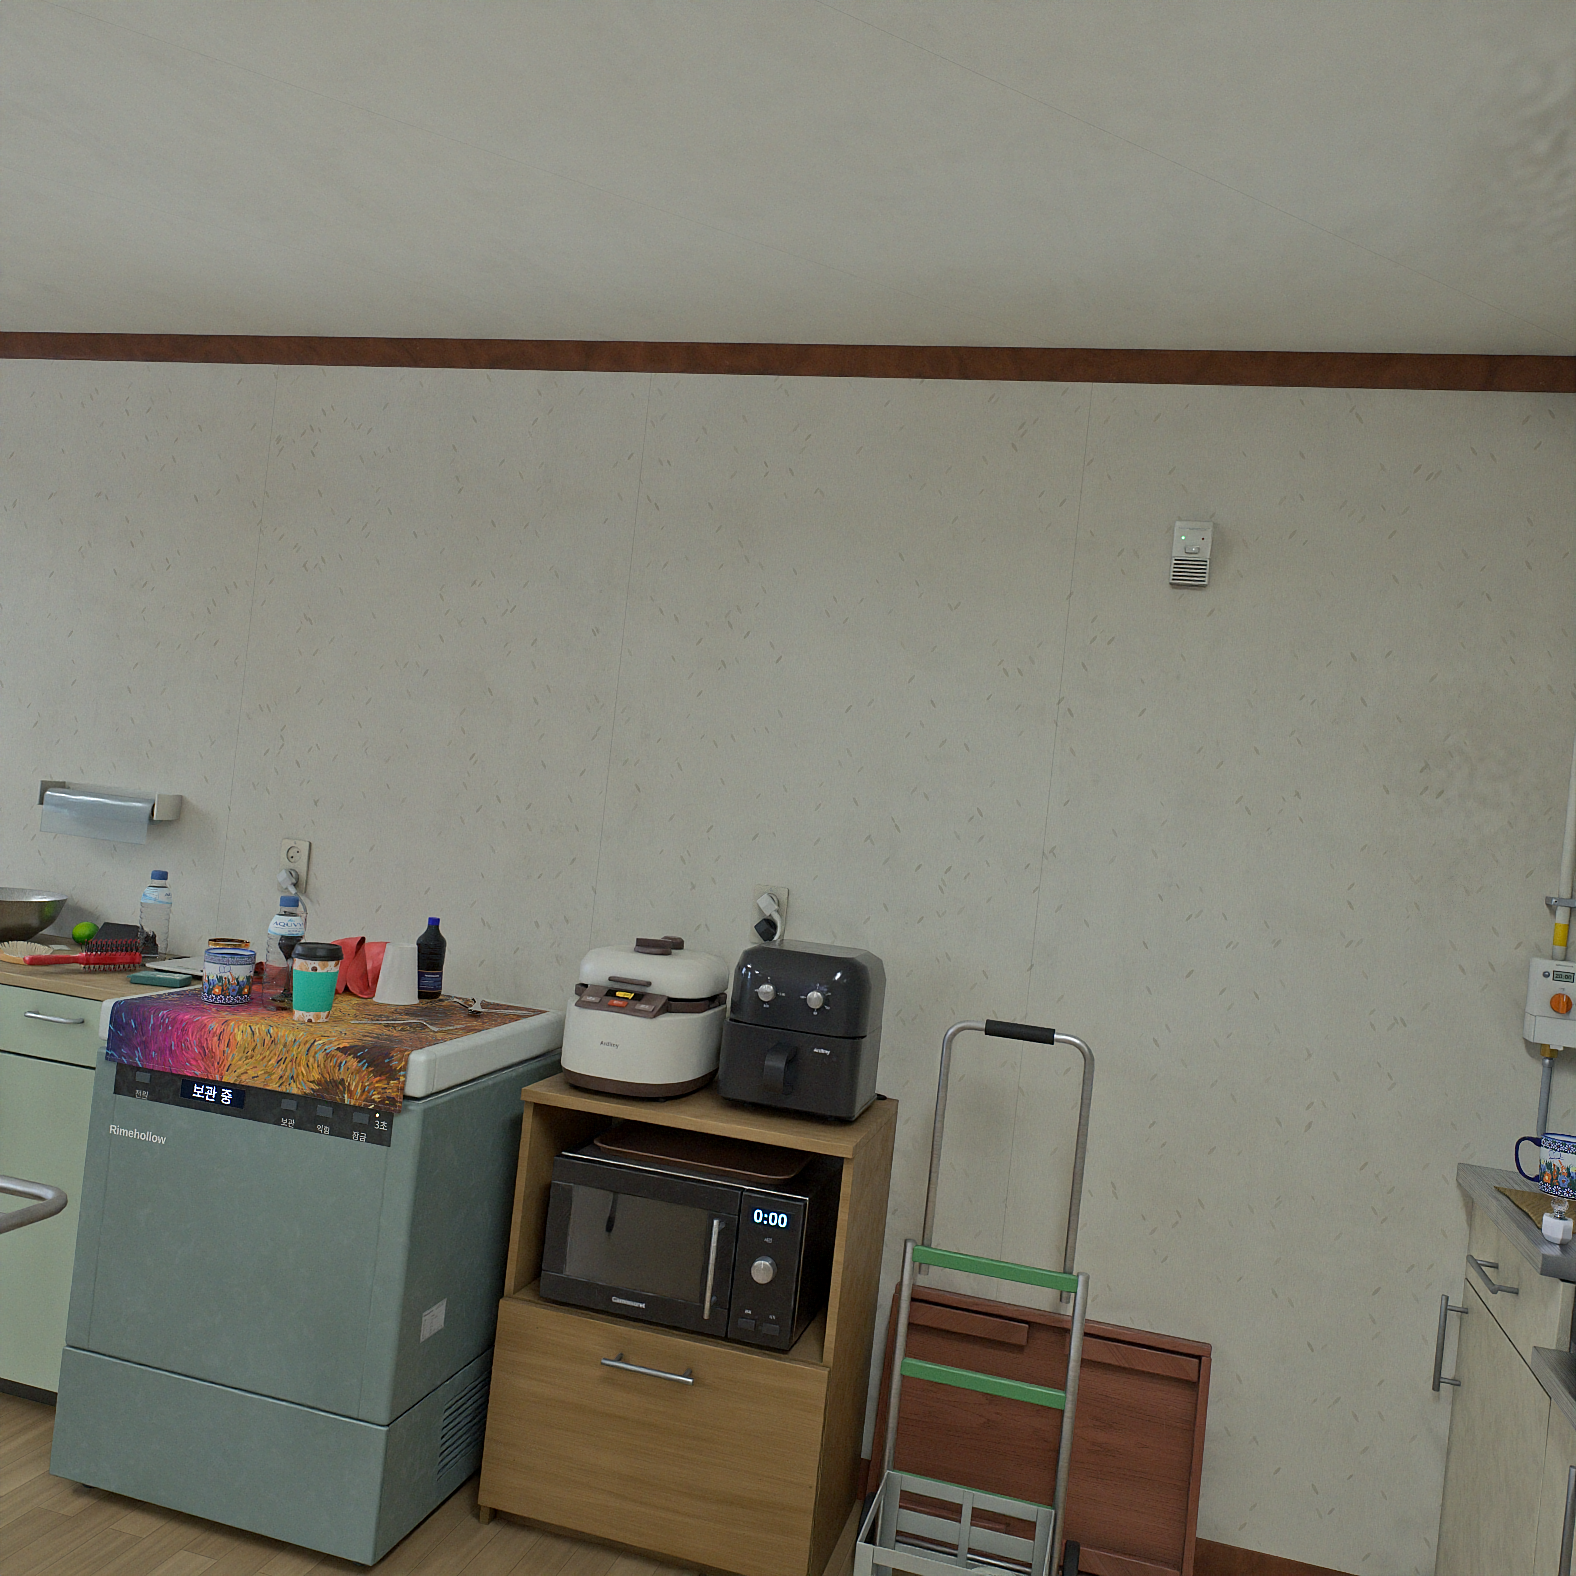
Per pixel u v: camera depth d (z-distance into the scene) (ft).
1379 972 8.137
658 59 5.685
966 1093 8.751
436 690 9.852
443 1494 8.092
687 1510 7.672
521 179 6.986
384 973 8.778
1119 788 8.571
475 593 9.798
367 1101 7.433
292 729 10.153
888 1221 8.853
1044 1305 8.575
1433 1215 8.012
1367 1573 8.035
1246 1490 8.225
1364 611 8.232
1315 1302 8.163
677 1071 8.028
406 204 7.458
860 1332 8.316
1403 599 8.177
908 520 8.987
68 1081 8.733
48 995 8.797
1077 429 8.720
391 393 10.038
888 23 5.246
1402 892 8.120
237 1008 8.079
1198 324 7.968
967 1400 8.505
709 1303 7.552
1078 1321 7.525
